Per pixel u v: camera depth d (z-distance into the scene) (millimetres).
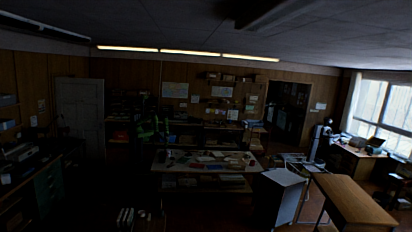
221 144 6096
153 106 5824
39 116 3684
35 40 3365
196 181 3883
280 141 7433
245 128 5891
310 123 6789
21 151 2812
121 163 4877
